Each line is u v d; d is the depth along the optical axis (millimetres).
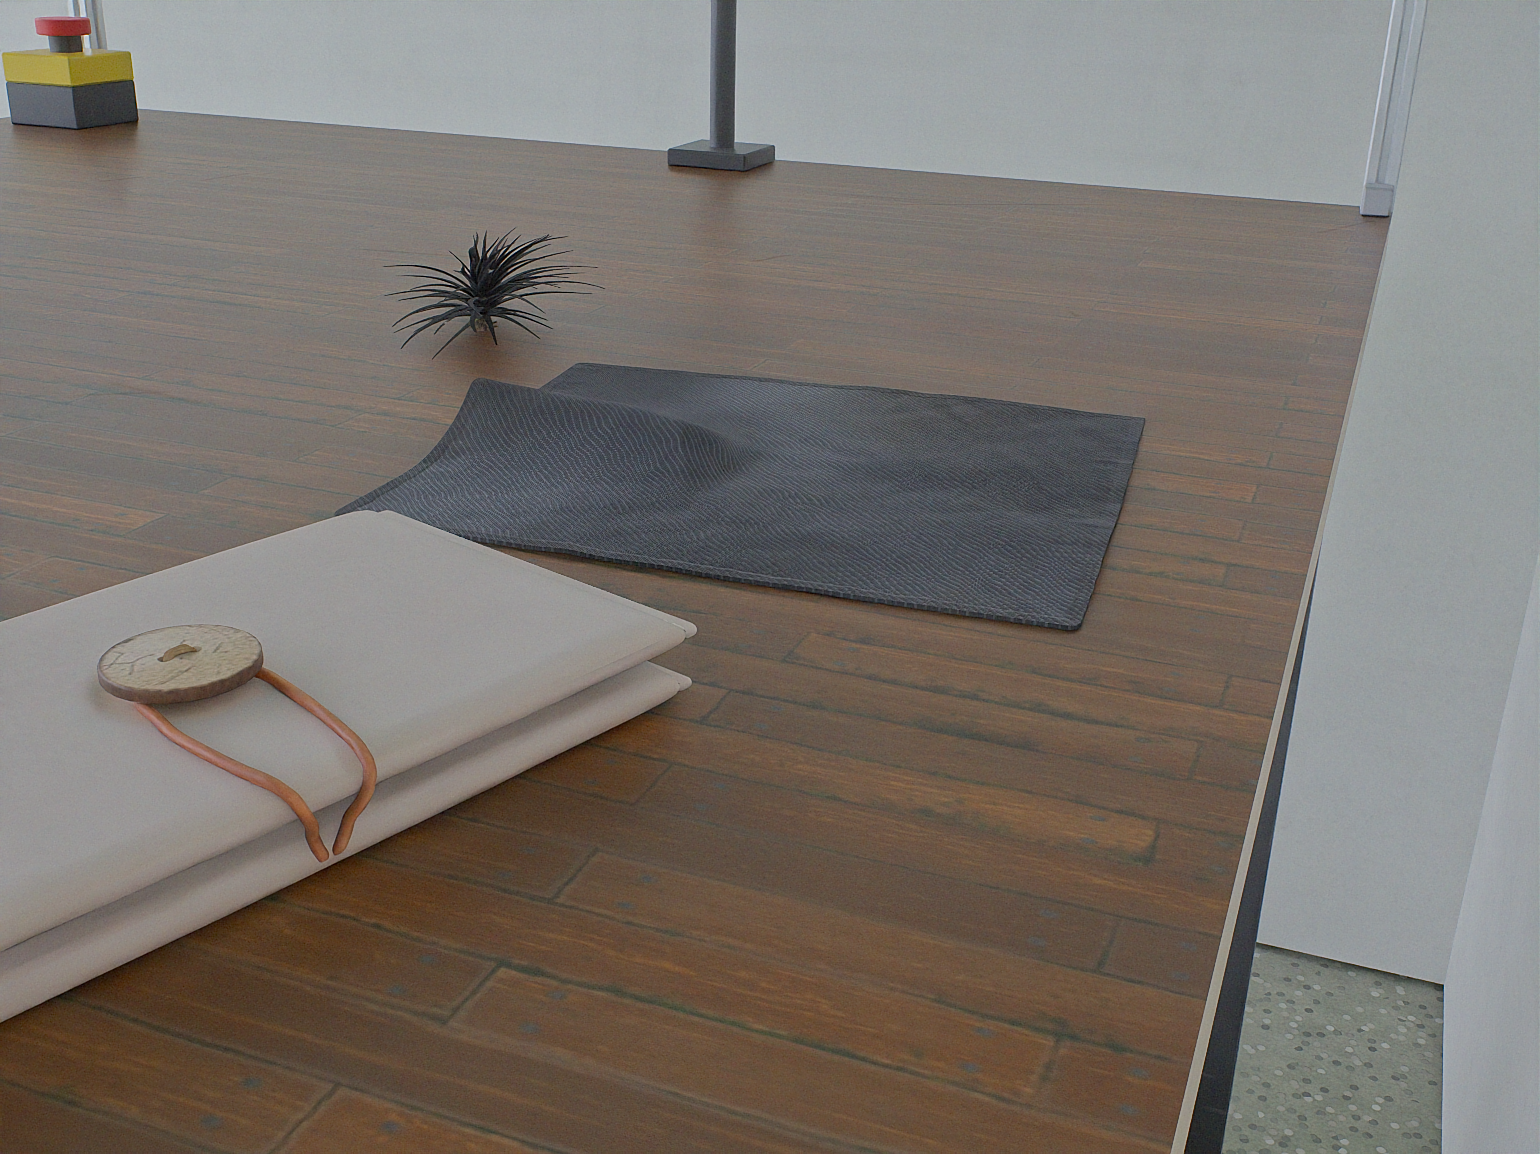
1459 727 1672
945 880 309
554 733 343
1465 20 1449
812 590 437
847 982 279
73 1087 250
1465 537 1604
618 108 1777
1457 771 1689
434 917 294
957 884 308
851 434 565
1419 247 1528
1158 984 280
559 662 344
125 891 268
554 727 344
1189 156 1575
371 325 701
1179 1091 255
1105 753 358
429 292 763
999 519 487
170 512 483
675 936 290
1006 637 414
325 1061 257
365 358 650
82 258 815
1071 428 578
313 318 710
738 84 1717
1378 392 1587
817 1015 270
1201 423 594
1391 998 1772
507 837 320
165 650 328
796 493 505
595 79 1775
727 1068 258
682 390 612
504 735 338
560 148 1222
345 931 289
